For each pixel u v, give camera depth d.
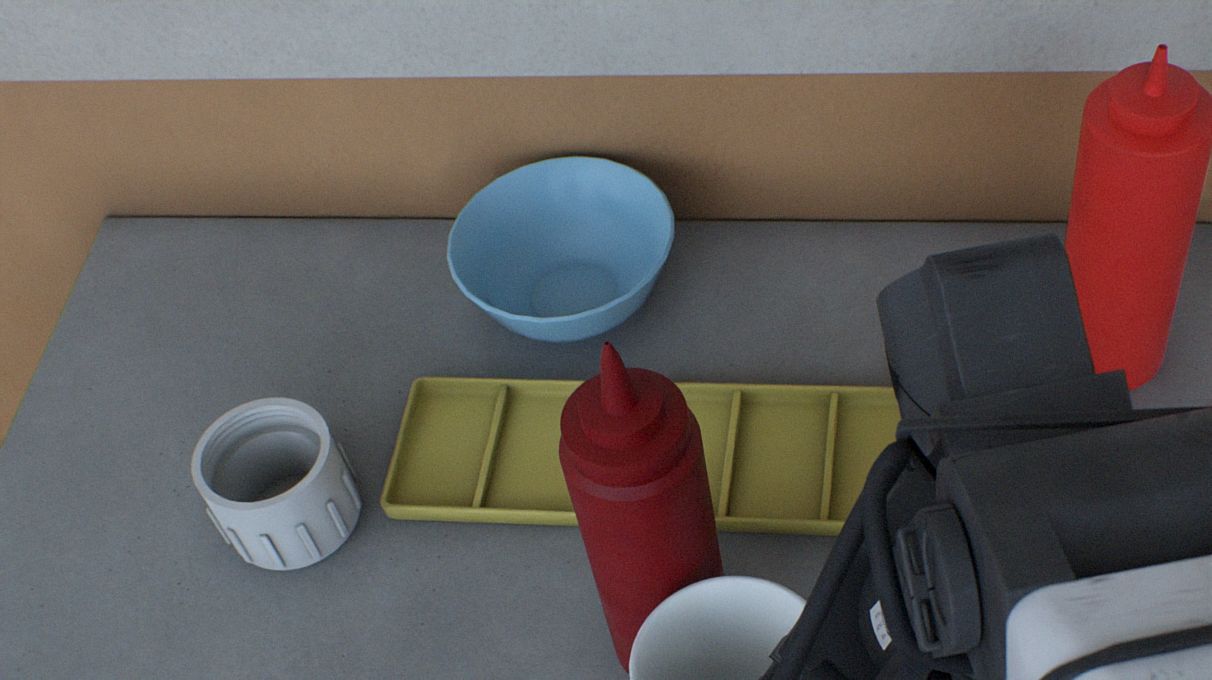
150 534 0.777
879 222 0.844
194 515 0.781
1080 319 0.409
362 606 0.738
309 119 0.834
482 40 0.776
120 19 0.792
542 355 0.816
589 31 0.763
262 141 0.852
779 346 0.802
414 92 0.810
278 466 0.774
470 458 0.778
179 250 0.892
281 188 0.882
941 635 0.374
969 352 0.409
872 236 0.838
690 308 0.823
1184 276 0.798
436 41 0.780
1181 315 0.784
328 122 0.835
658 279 0.838
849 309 0.811
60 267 0.964
